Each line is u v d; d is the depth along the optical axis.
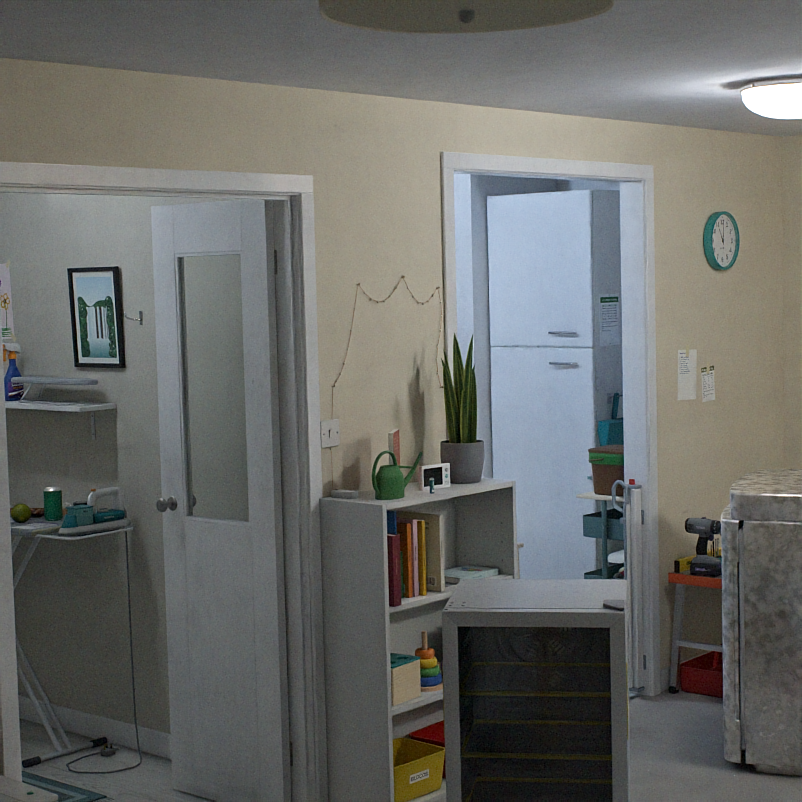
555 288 7.416
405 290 5.344
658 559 6.556
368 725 4.975
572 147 6.037
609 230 7.374
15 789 3.902
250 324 5.066
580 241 7.305
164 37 3.865
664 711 6.333
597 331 7.326
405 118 5.318
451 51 4.233
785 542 5.407
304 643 5.071
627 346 6.510
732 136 6.925
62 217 6.054
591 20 3.774
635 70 4.732
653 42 4.163
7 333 6.340
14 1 3.327
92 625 6.119
